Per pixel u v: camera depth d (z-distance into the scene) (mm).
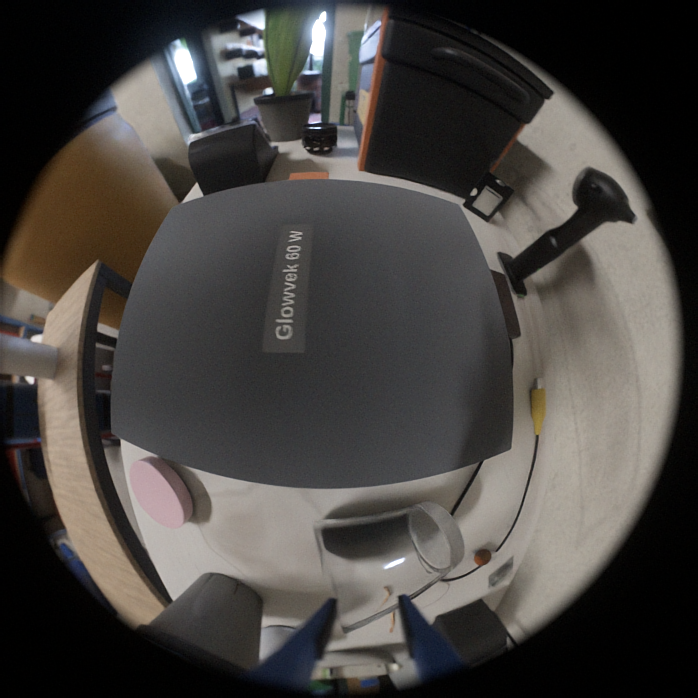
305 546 111
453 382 132
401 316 140
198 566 87
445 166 170
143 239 499
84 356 177
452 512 121
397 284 146
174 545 90
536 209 160
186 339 127
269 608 79
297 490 125
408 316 141
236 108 907
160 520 83
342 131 262
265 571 98
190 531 100
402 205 172
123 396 110
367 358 132
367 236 156
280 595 88
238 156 137
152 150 498
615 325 70
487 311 149
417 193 182
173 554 85
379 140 151
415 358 134
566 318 154
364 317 138
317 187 171
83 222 186
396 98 87
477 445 122
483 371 136
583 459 92
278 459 114
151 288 135
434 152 152
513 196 198
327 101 582
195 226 153
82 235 208
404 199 175
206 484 118
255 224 154
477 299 150
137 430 105
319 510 122
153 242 148
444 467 117
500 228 216
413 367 133
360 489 128
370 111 112
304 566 104
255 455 113
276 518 117
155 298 133
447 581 94
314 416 122
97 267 208
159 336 126
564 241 87
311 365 129
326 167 209
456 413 127
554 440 155
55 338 150
